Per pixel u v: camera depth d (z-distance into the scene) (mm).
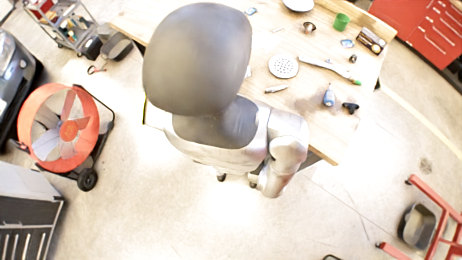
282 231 1250
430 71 1654
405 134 1424
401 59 1713
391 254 981
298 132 323
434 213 1054
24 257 802
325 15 780
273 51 709
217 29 157
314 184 1349
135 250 1230
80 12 2372
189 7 167
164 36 154
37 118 906
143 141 1527
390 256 1091
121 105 1659
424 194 1225
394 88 1588
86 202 1362
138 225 1299
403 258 954
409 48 1753
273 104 633
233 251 1220
